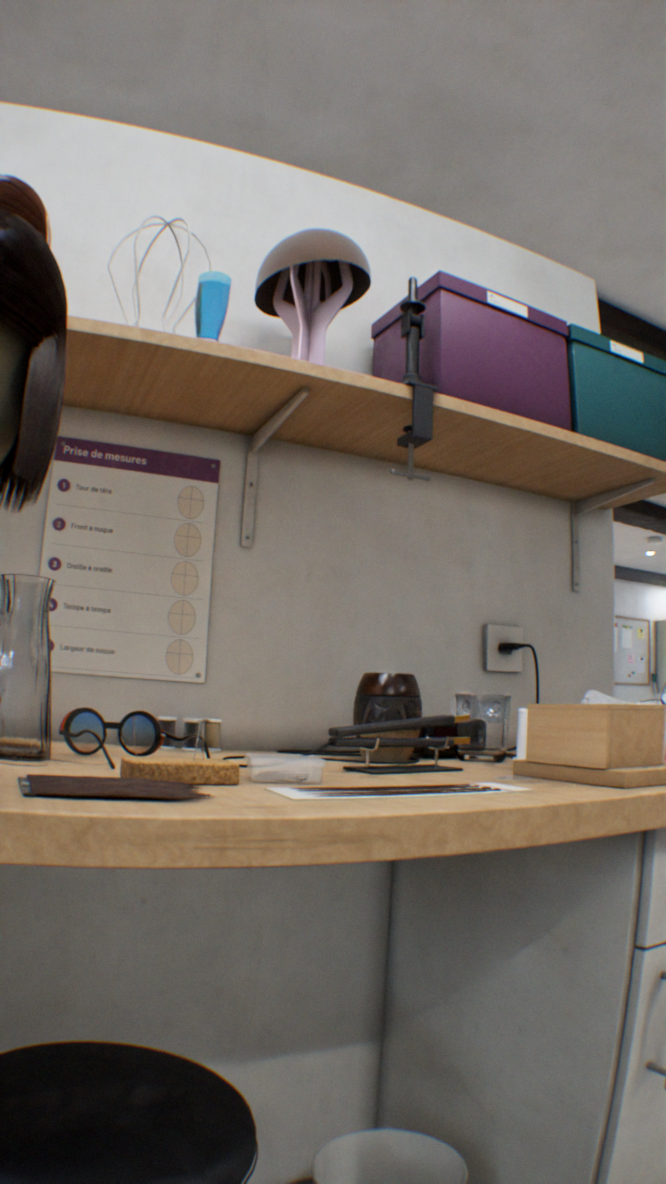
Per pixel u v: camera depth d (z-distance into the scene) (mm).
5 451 498
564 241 2083
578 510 1545
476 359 1165
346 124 1643
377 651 1320
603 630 1565
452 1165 876
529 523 1505
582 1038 795
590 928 825
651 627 6916
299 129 1667
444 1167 891
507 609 1455
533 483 1449
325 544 1300
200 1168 526
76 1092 625
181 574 1180
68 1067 675
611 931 792
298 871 1209
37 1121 552
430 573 1386
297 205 1358
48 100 1500
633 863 782
